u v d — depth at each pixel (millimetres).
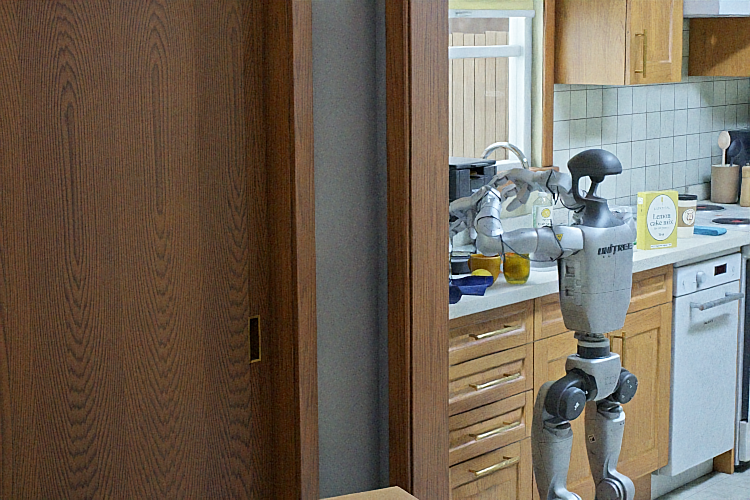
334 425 3001
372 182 3016
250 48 2796
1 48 2370
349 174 2958
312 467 2941
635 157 5502
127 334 2634
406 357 3014
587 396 3692
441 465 3133
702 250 4711
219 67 2740
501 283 4021
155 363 2692
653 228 4598
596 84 4918
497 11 4774
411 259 2986
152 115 2627
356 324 3022
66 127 2485
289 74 2795
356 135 2963
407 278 2988
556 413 3654
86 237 2541
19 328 2452
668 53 5020
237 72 2776
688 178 5832
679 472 4809
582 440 4347
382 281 3052
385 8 2950
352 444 3051
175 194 2688
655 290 4605
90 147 2528
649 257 4456
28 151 2430
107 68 2539
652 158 5599
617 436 3858
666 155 5679
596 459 3880
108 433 2623
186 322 2741
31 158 2436
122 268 2609
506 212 4905
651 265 4469
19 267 2440
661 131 5631
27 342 2467
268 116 2842
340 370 2998
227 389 2841
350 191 2966
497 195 3696
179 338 2731
